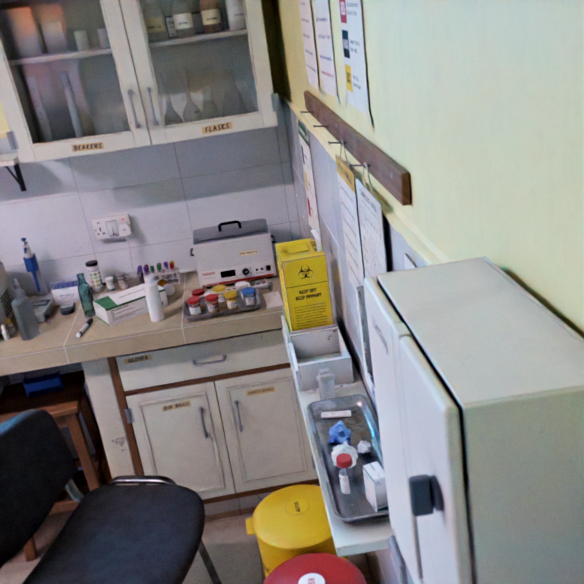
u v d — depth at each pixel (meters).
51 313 2.830
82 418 3.294
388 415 0.734
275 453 2.834
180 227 3.009
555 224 0.606
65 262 3.020
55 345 2.539
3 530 2.100
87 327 2.639
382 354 0.705
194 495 2.330
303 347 2.016
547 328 0.588
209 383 2.694
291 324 2.025
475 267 0.727
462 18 0.753
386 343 0.670
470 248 0.842
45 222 2.952
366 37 1.209
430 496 0.557
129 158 2.887
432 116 0.904
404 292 0.694
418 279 0.719
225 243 2.763
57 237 2.978
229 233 2.817
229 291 2.591
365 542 1.339
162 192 2.948
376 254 1.297
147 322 2.612
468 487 0.531
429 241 1.015
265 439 2.806
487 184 0.750
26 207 2.923
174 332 2.551
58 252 3.002
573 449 0.520
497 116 0.697
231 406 2.734
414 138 1.005
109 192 2.929
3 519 2.110
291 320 2.020
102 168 2.893
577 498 0.535
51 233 2.970
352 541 1.344
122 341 2.545
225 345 2.643
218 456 2.810
